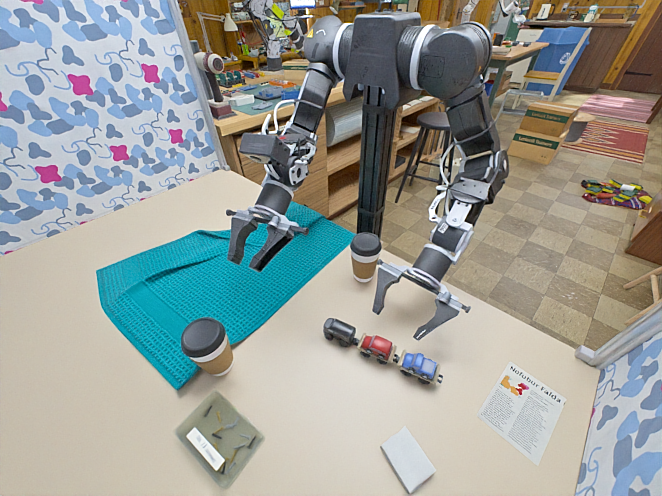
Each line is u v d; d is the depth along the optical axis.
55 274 0.668
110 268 0.675
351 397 0.446
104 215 0.851
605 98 4.344
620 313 1.465
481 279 1.663
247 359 0.498
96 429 0.421
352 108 1.783
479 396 0.442
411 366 0.440
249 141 0.431
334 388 0.457
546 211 2.161
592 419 0.411
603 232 1.957
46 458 0.396
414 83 0.540
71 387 0.469
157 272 0.636
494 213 2.159
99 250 0.730
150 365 0.494
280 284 0.623
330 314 0.564
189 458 0.391
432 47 0.482
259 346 0.516
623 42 4.216
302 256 0.689
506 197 2.323
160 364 0.492
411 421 0.419
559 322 1.435
